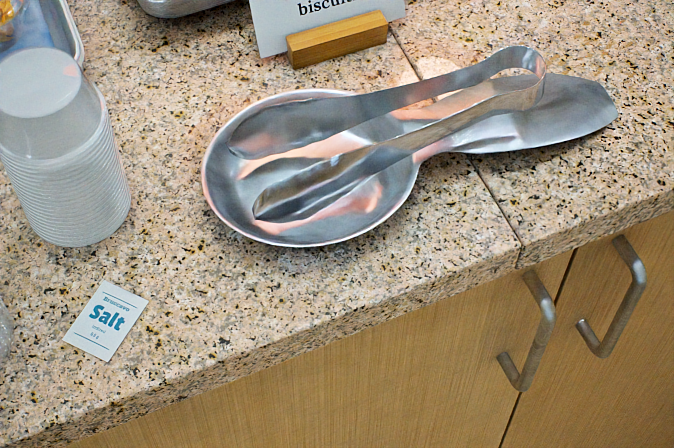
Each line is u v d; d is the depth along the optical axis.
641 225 0.733
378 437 0.865
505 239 0.619
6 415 0.559
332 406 0.768
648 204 0.644
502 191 0.638
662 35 0.706
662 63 0.693
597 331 0.877
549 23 0.711
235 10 0.715
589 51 0.698
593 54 0.696
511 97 0.612
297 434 0.784
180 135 0.658
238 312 0.592
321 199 0.602
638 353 0.975
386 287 0.602
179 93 0.676
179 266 0.608
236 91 0.677
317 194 0.596
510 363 0.819
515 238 0.620
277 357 0.602
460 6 0.718
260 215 0.595
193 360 0.576
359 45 0.692
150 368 0.574
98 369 0.573
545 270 0.727
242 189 0.635
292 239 0.617
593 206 0.632
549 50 0.698
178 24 0.708
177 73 0.685
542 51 0.697
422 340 0.738
